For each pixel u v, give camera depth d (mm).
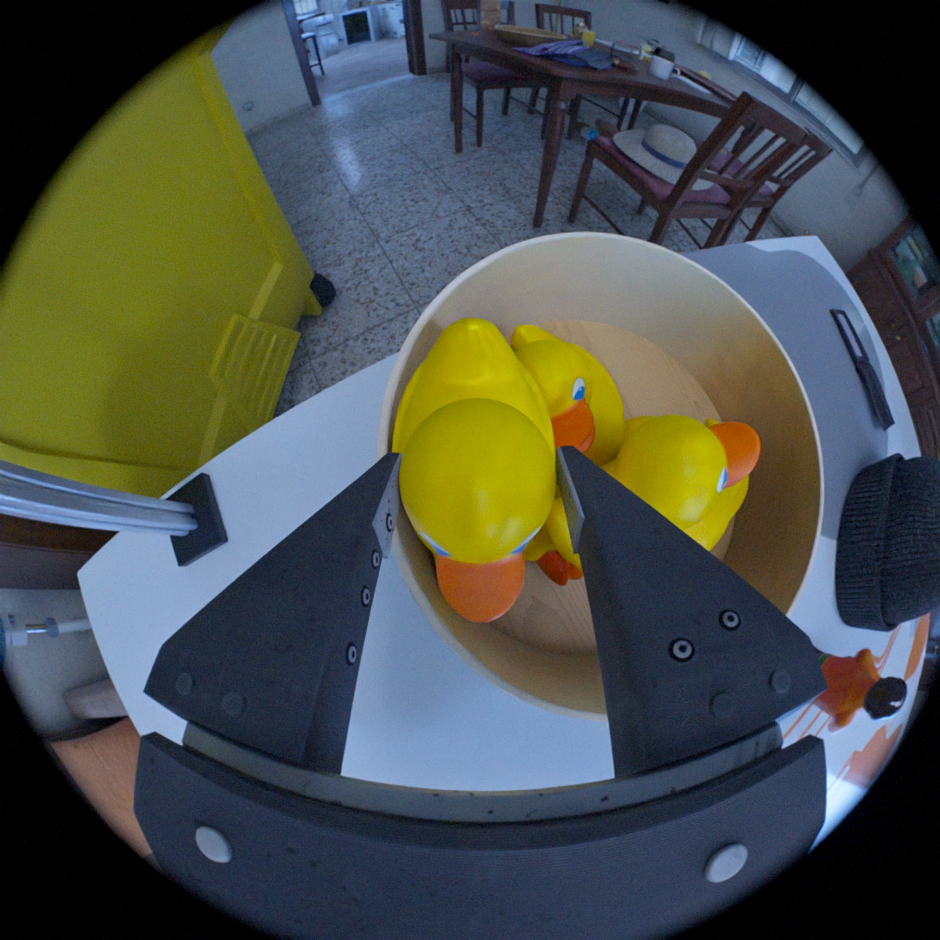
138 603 224
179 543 224
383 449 144
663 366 250
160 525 185
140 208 274
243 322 689
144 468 469
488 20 523
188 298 502
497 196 1262
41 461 217
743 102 260
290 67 1061
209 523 228
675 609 51
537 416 131
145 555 233
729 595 51
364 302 1156
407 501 90
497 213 1239
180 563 221
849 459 248
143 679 208
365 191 1282
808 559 135
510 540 85
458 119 1113
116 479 396
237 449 250
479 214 1237
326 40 1745
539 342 161
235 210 522
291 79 1192
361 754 208
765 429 194
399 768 206
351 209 1258
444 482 81
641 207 1206
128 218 260
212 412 680
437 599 152
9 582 284
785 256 301
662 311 216
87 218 171
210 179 399
